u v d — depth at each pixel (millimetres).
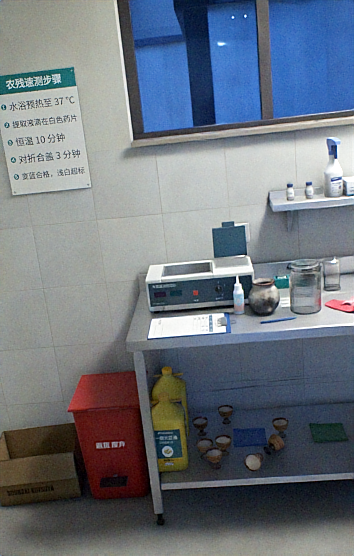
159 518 2674
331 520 2589
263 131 2684
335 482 2827
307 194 2689
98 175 2812
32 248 2946
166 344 2366
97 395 2806
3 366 3166
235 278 2560
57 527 2740
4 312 3065
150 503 2829
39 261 2966
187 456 2685
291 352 3052
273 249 2883
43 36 2628
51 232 2915
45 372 3165
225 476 2615
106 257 2941
